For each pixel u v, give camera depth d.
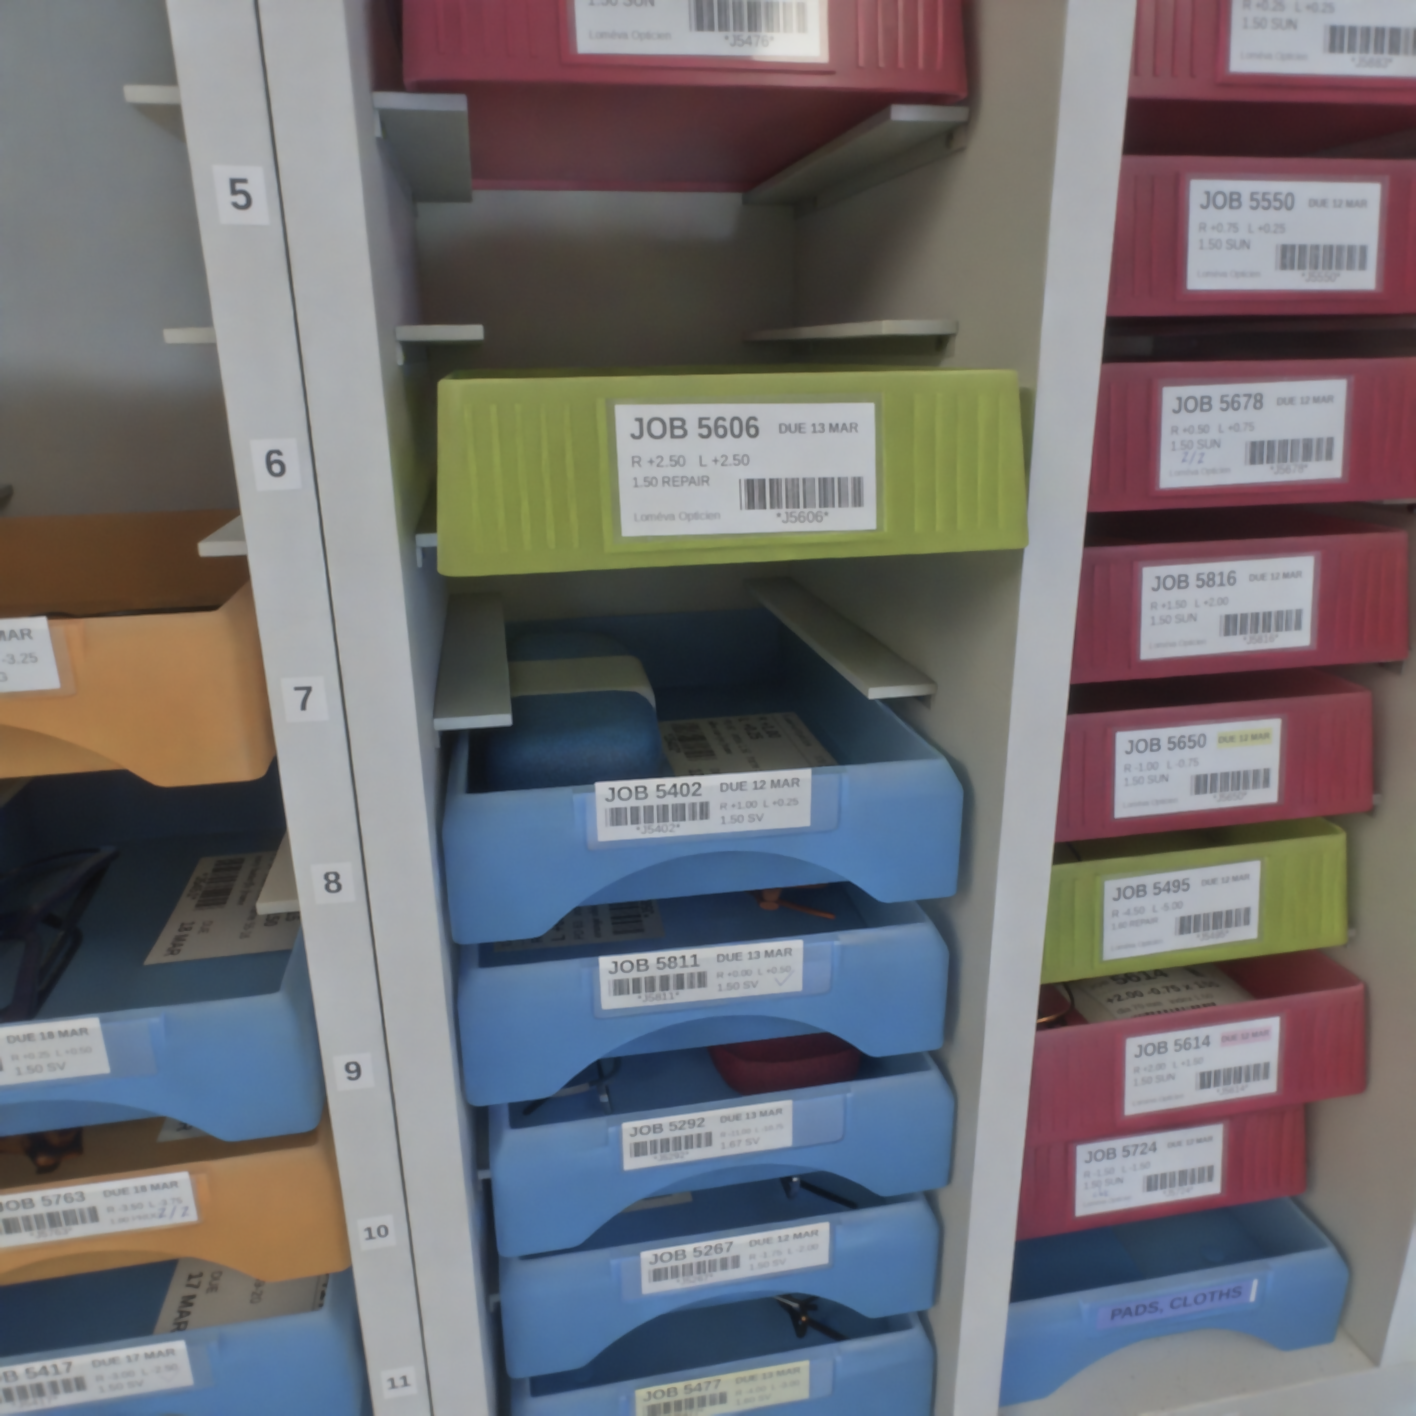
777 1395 0.426
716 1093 0.451
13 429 0.490
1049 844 0.355
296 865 0.309
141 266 0.480
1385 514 0.434
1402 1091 0.447
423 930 0.322
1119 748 0.404
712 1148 0.382
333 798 0.305
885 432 0.286
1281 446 0.371
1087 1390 0.463
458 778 0.347
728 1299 0.432
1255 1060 0.442
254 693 0.308
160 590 0.513
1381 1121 0.459
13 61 0.449
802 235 0.513
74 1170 0.414
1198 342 0.537
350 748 0.307
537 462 0.272
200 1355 0.366
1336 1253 0.472
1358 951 0.465
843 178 0.441
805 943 0.366
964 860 0.380
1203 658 0.394
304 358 0.268
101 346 0.487
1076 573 0.326
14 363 0.482
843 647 0.440
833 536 0.288
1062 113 0.284
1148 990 0.506
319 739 0.299
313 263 0.262
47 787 0.530
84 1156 0.421
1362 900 0.461
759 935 0.452
